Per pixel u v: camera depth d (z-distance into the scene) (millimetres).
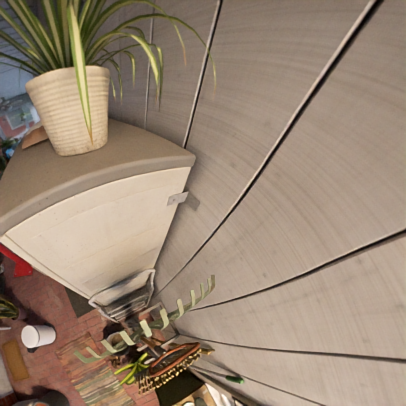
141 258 569
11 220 153
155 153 201
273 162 105
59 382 1303
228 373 447
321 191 63
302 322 131
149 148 211
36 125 241
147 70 137
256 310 249
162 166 210
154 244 510
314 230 89
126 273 640
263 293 219
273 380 202
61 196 174
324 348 83
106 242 347
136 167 192
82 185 178
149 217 342
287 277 155
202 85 101
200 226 339
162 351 366
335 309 72
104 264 449
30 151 248
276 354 197
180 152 211
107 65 184
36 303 1718
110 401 1242
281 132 69
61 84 74
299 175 80
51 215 196
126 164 182
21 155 245
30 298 1741
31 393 1169
